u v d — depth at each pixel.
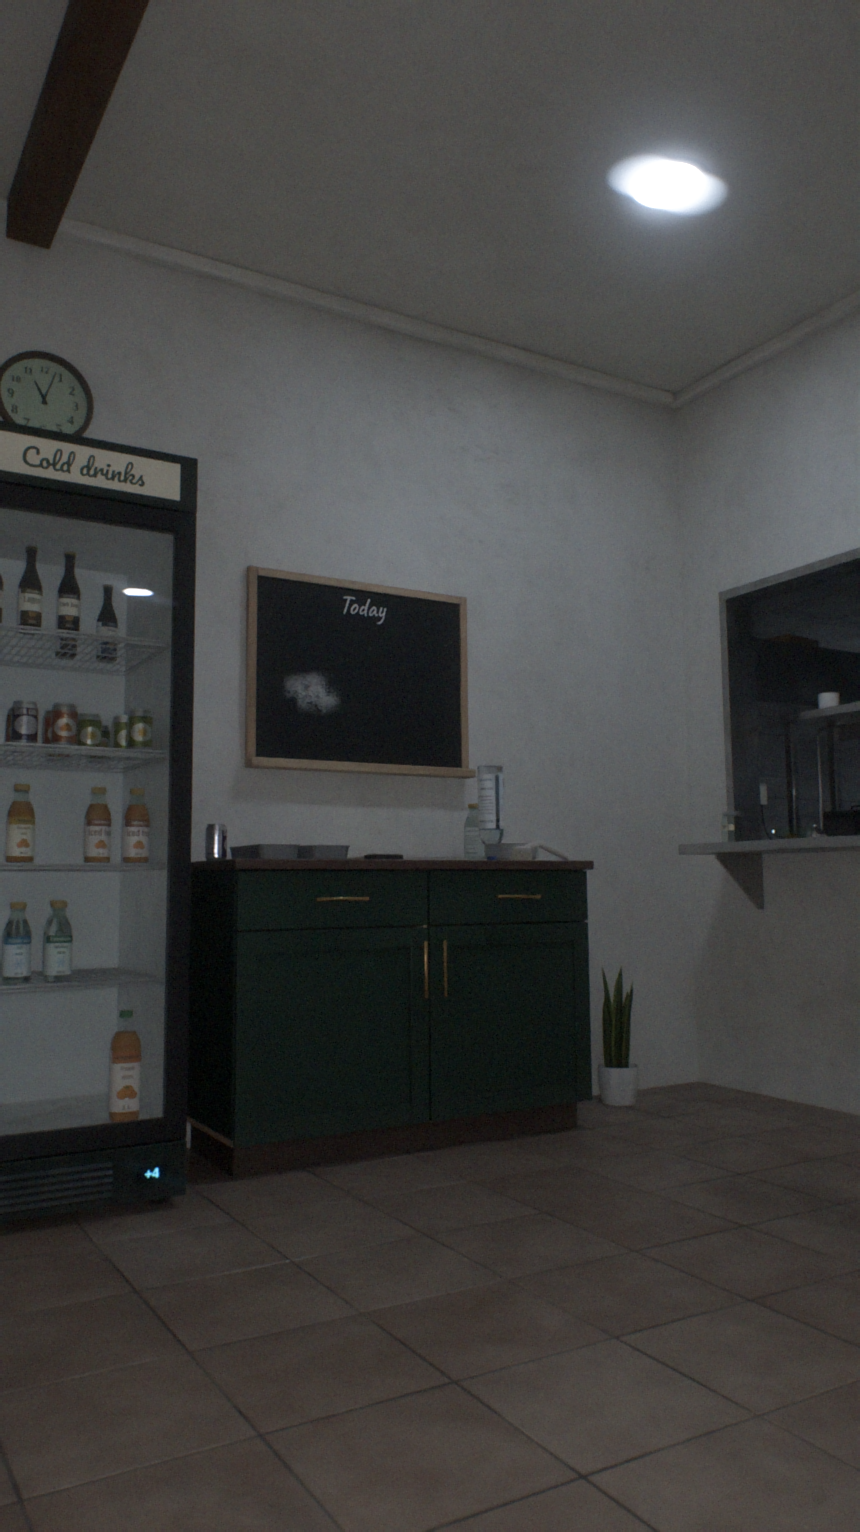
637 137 3.084
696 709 4.549
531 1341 1.922
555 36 2.714
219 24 2.668
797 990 4.023
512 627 4.193
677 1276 2.234
